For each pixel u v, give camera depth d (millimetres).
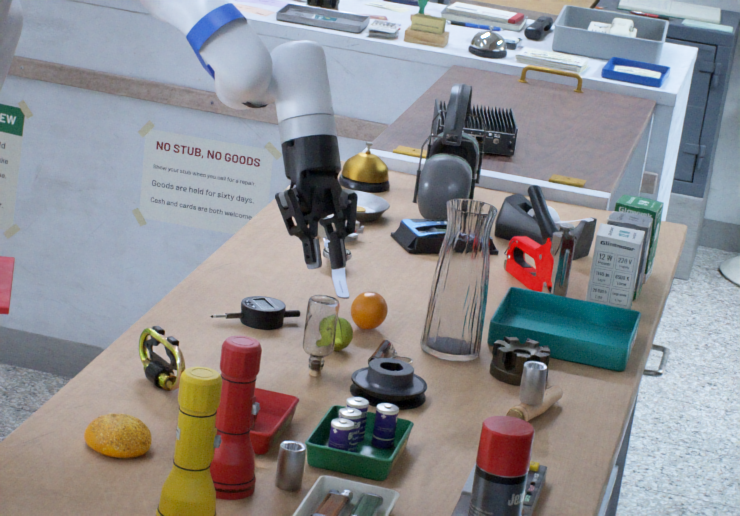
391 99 4384
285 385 2504
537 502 2267
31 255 4690
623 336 2834
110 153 4573
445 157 3220
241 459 2164
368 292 2722
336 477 2261
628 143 3849
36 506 2095
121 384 2439
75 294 4691
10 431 4416
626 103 4177
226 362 2137
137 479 2189
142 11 4460
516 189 3489
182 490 2059
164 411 2377
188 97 4473
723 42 5884
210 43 2597
